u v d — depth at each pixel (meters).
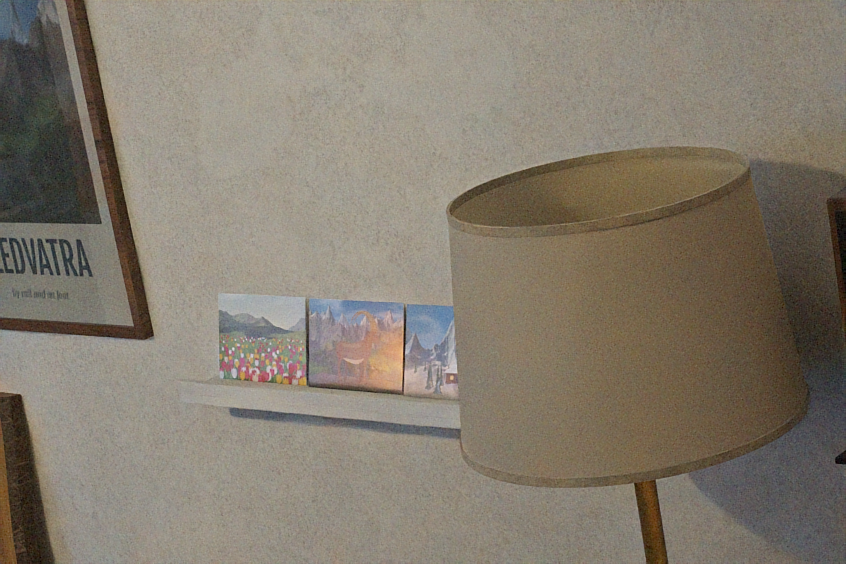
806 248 2.192
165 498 2.956
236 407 2.677
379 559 2.723
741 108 2.192
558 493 2.501
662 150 2.170
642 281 1.933
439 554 2.653
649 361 1.941
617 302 1.935
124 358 2.923
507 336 1.982
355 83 2.514
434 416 2.469
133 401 2.938
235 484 2.855
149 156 2.774
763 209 2.211
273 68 2.590
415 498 2.651
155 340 2.871
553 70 2.329
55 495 3.115
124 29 2.735
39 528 3.164
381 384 2.589
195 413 2.863
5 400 3.083
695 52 2.208
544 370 1.964
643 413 1.947
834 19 2.094
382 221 2.551
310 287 2.658
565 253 1.936
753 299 1.987
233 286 2.745
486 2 2.359
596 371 1.946
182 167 2.741
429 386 2.538
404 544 2.687
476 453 2.054
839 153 2.135
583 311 1.940
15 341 3.067
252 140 2.647
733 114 2.201
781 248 2.211
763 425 1.987
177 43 2.681
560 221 2.211
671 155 2.166
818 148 2.148
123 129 2.790
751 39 2.161
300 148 2.600
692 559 2.404
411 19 2.433
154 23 2.697
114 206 2.817
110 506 3.040
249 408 2.662
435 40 2.420
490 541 2.592
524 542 2.558
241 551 2.888
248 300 2.731
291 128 2.600
